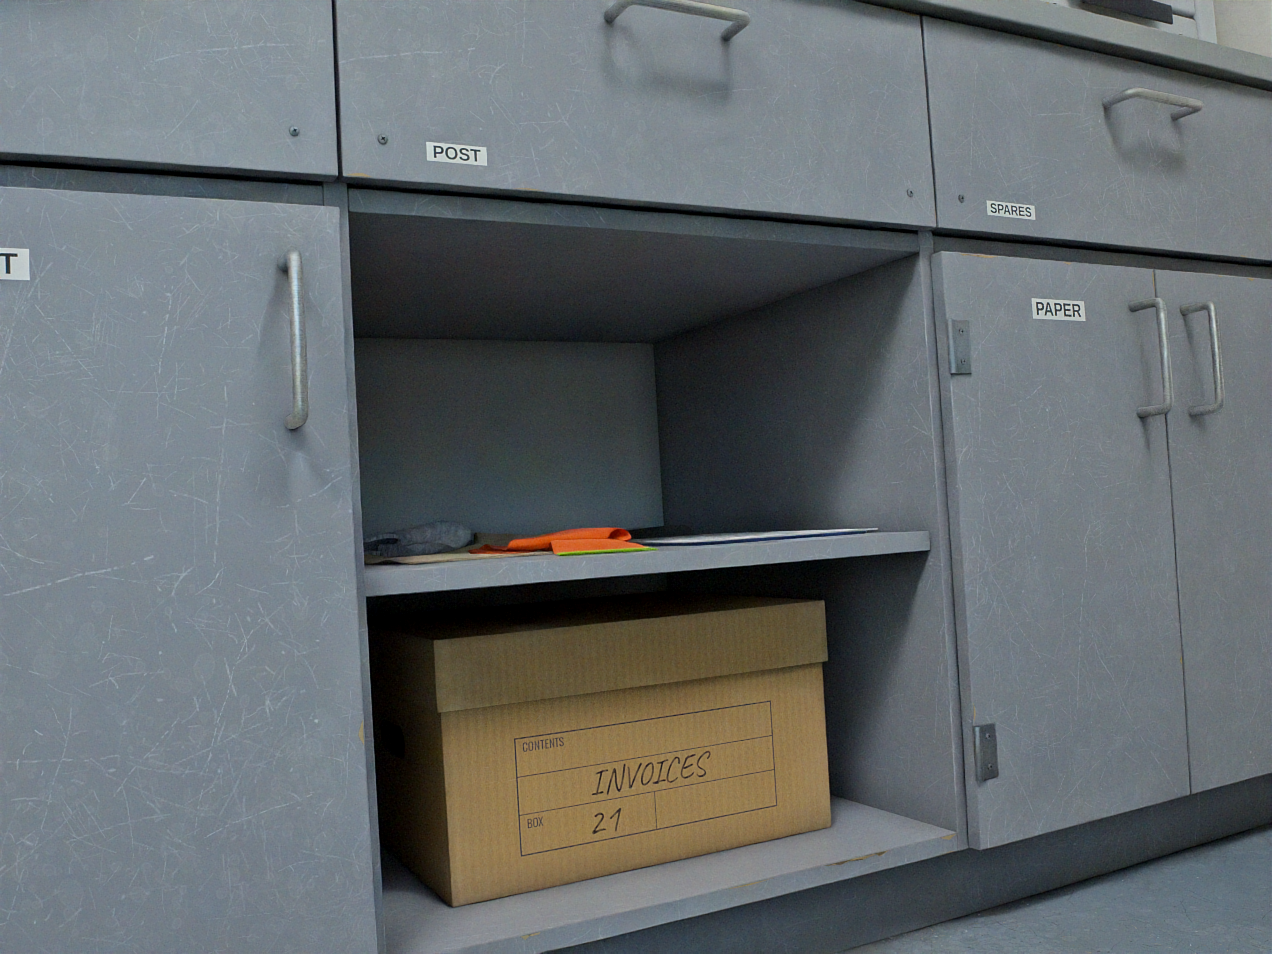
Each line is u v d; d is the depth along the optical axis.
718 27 0.963
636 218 0.936
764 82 0.981
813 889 1.023
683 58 0.945
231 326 0.768
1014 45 1.124
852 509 1.177
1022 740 1.072
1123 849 1.208
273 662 0.767
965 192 1.080
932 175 1.063
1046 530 1.102
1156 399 1.187
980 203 1.089
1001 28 1.121
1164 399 1.142
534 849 0.956
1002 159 1.106
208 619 0.750
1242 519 1.242
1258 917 1.036
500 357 1.445
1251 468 1.254
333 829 0.778
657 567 0.939
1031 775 1.074
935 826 1.075
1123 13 1.302
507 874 0.944
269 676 0.765
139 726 0.726
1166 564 1.179
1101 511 1.139
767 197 0.975
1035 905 1.116
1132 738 1.141
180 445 0.748
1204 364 1.227
